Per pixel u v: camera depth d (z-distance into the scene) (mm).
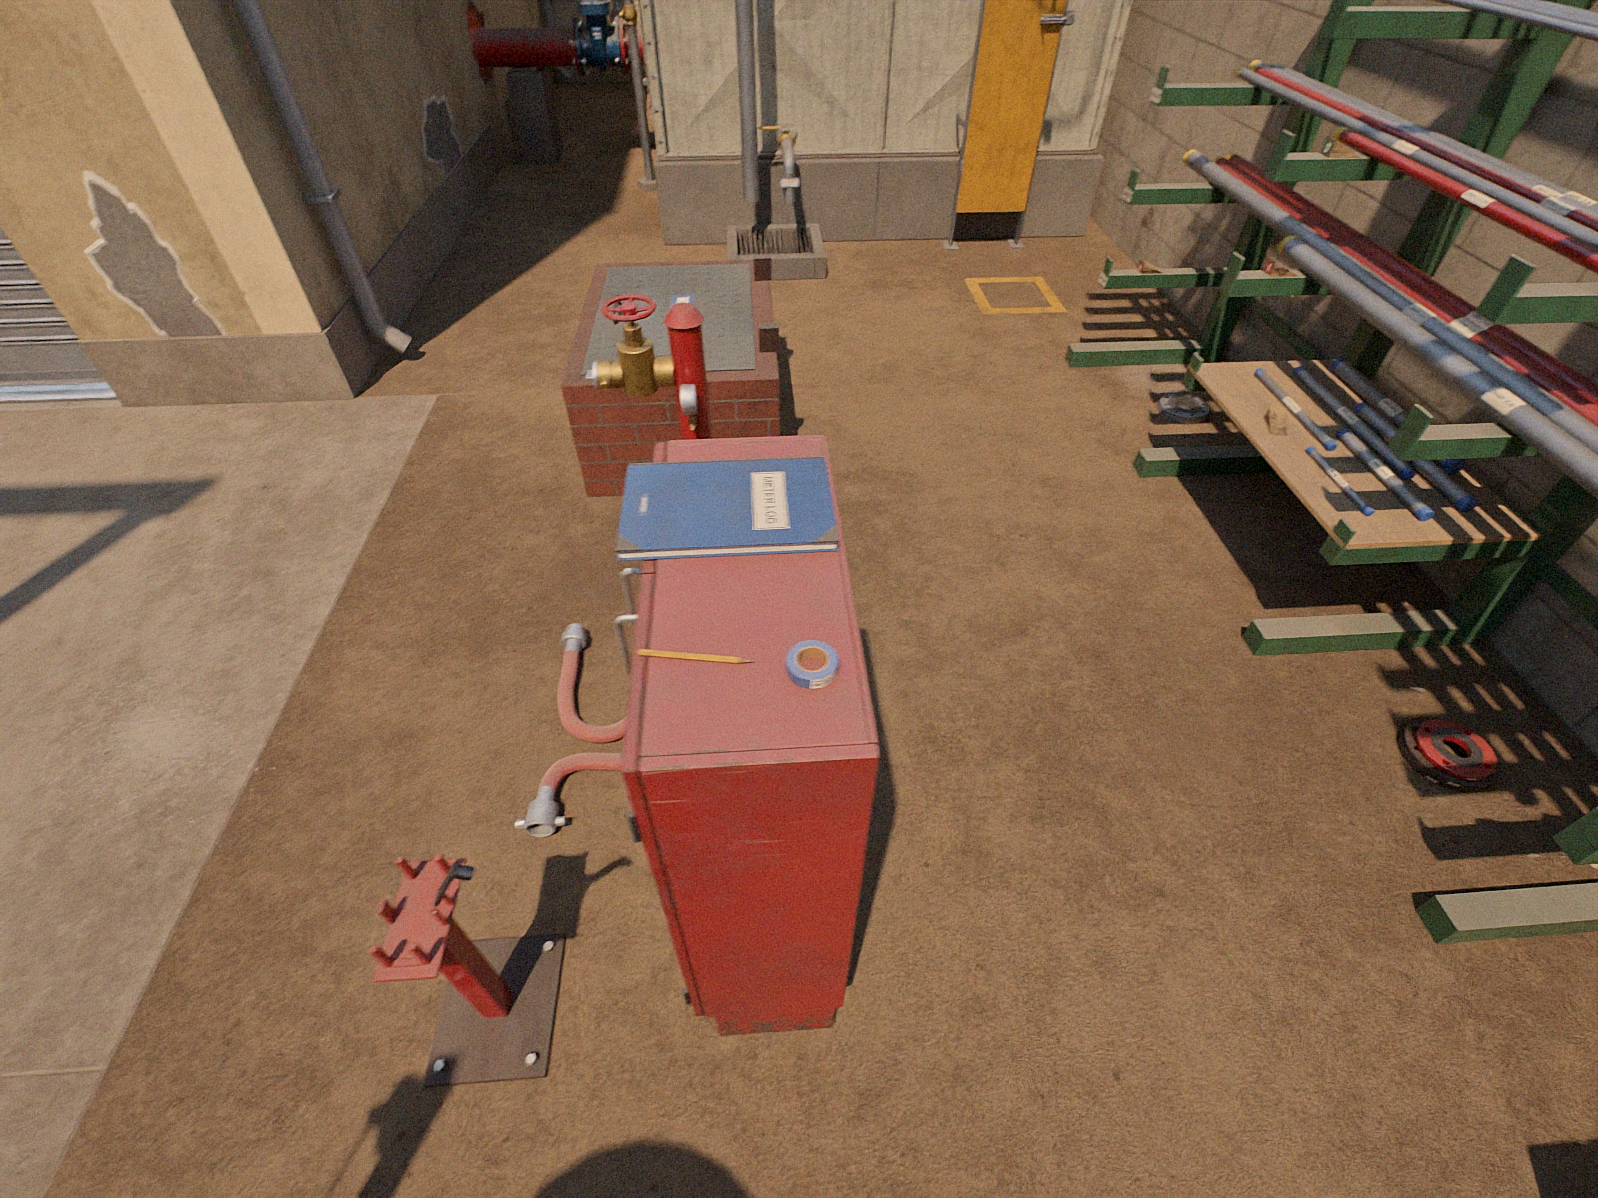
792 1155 1430
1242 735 2098
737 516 1071
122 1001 1609
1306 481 2189
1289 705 2171
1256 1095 1500
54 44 2384
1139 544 2656
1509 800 1960
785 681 891
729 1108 1482
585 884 1795
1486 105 2123
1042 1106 1486
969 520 2743
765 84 4084
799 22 3894
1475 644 2337
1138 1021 1593
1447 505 2114
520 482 2889
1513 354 1941
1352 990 1637
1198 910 1758
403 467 2953
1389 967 1670
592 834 1884
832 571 1022
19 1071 1516
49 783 1974
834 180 4331
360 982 1639
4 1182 1391
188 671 2238
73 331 3100
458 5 4820
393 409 3245
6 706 2145
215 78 2527
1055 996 1627
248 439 3083
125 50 2408
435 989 1631
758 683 889
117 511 2757
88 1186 1388
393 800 1946
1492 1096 1499
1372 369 2657
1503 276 1541
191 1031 1570
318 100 3150
